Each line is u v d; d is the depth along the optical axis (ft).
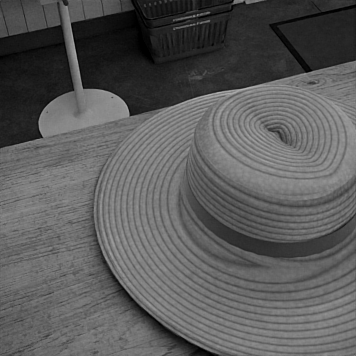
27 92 9.691
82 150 2.375
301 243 1.832
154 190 2.156
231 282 1.887
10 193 2.240
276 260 1.872
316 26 10.576
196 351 1.799
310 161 1.810
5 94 9.677
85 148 2.382
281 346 1.764
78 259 2.033
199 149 1.891
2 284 1.979
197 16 9.584
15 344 1.835
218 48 10.241
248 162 1.782
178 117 2.447
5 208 2.193
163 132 2.384
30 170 2.314
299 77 2.625
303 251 1.853
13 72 10.046
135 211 2.105
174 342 1.821
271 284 1.870
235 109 1.969
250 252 1.884
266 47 10.255
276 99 1.973
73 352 1.811
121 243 2.016
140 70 9.962
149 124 2.437
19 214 2.172
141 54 10.249
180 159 2.236
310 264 1.879
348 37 10.330
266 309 1.831
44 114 9.264
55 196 2.222
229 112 1.951
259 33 10.528
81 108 8.999
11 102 9.542
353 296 1.854
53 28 10.304
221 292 1.872
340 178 1.784
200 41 9.988
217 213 1.880
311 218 1.782
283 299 1.846
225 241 1.915
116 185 2.202
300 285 1.865
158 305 1.853
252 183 1.761
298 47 10.194
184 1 10.371
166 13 10.800
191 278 1.909
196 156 1.906
